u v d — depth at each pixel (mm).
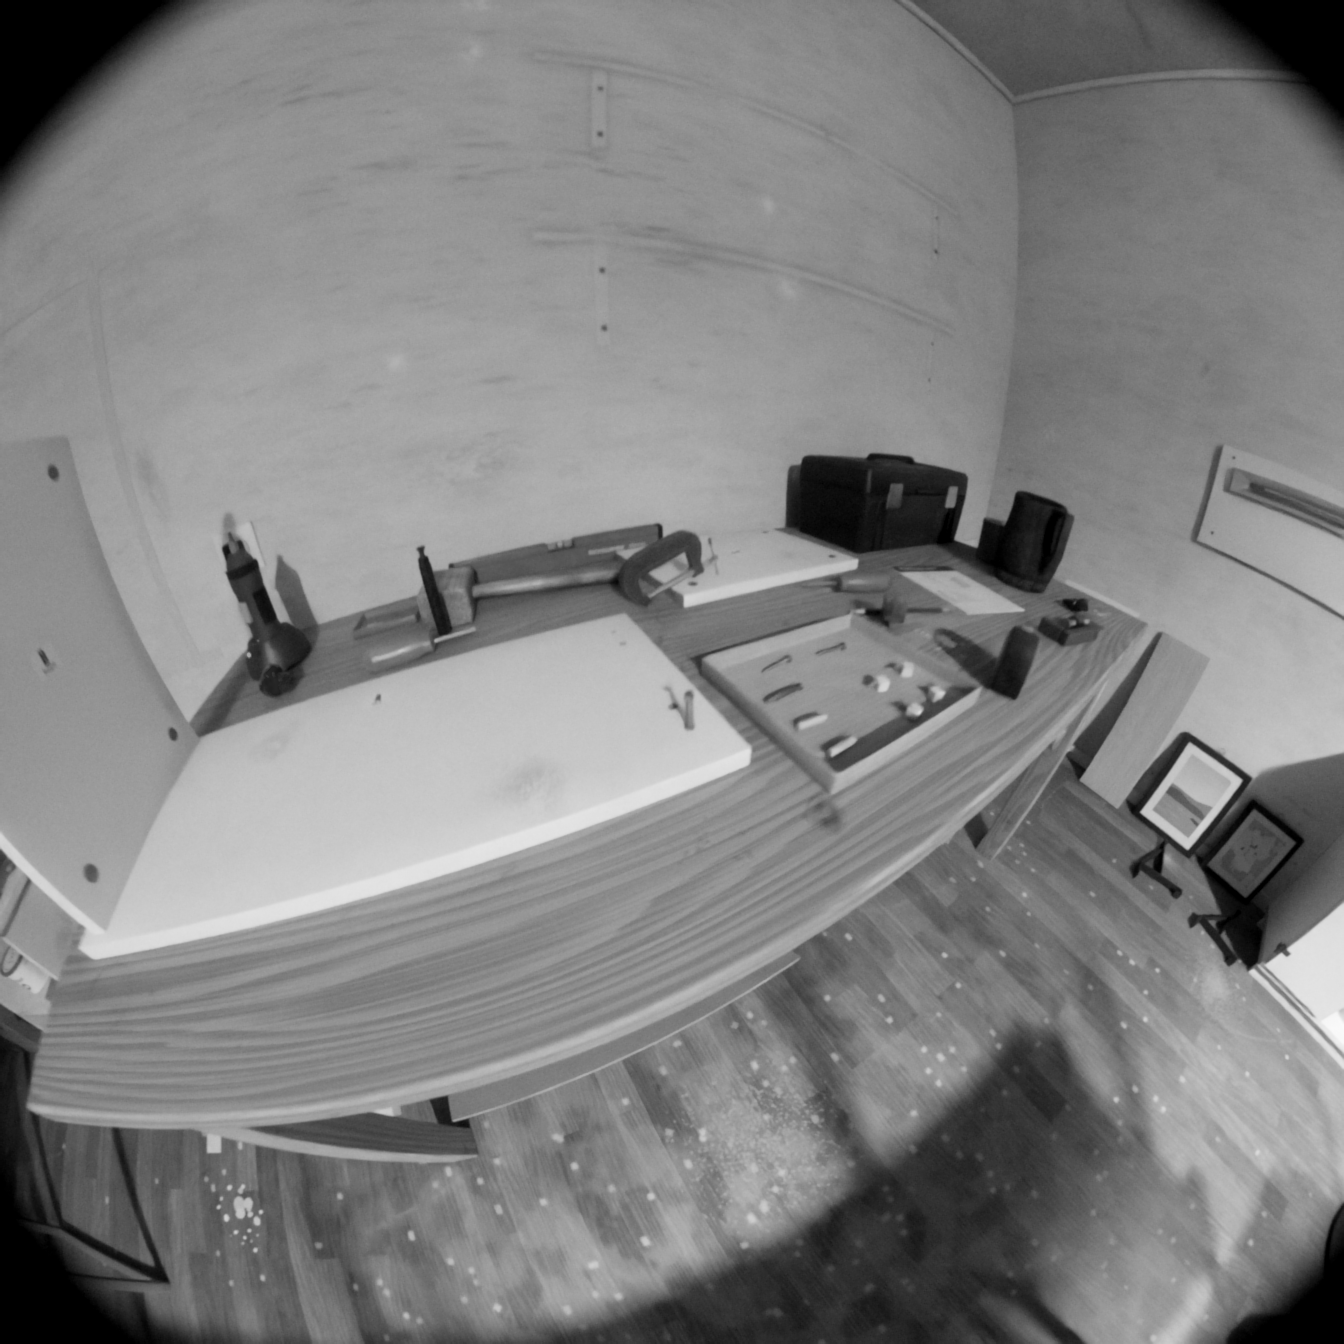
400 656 454
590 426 691
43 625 108
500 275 477
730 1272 320
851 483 750
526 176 388
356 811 256
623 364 654
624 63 289
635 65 297
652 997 186
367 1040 145
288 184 218
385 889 222
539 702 370
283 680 400
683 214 524
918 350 897
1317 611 434
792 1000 765
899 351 876
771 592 624
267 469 451
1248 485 528
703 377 729
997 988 712
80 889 106
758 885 242
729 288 643
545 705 366
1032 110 417
